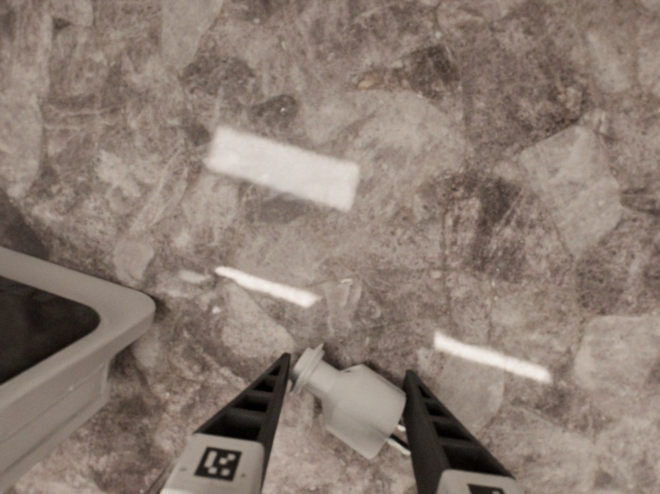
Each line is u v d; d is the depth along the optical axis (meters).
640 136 0.181
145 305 0.199
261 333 0.209
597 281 0.188
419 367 0.201
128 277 0.215
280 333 0.208
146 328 0.193
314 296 0.204
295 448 0.212
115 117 0.208
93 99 0.209
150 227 0.211
